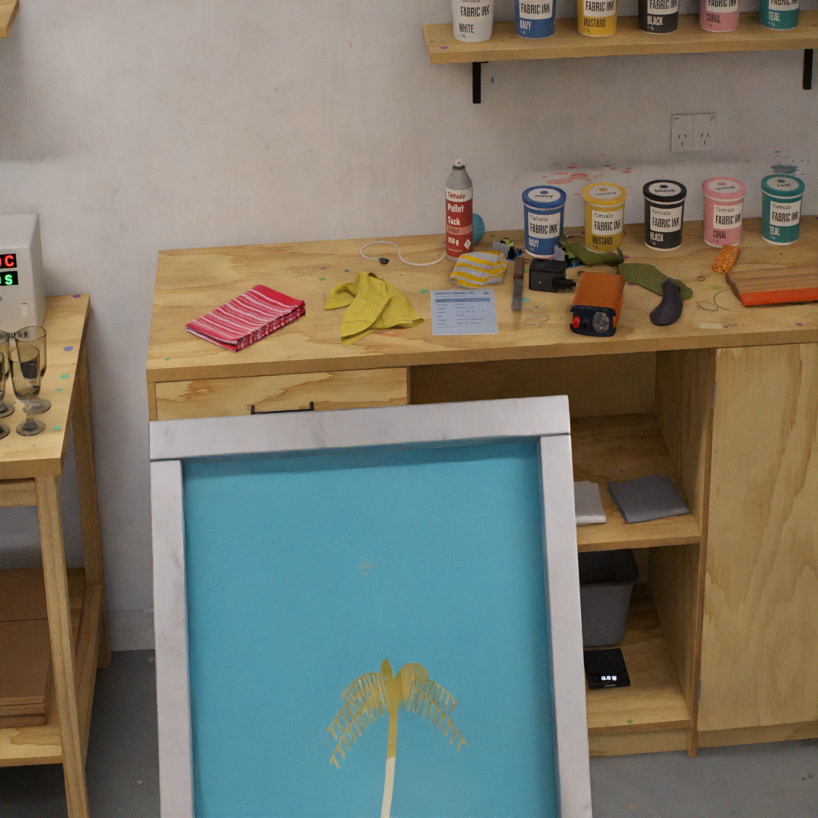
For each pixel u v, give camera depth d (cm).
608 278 402.5
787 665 424.0
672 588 446.5
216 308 405.3
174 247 438.9
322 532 212.7
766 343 394.6
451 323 399.6
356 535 212.8
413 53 427.2
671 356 437.2
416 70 428.7
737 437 402.0
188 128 428.9
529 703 211.3
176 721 205.3
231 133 430.3
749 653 421.9
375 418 211.4
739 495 407.1
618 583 445.5
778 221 429.9
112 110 425.8
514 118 434.8
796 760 431.1
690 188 444.7
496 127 435.2
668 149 440.7
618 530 414.6
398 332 396.7
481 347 389.8
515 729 210.8
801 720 429.8
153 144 429.6
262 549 212.0
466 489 214.3
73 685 393.3
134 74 423.3
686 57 433.0
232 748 208.6
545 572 211.9
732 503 407.7
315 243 438.1
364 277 409.1
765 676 424.5
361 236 442.0
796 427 402.4
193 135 429.6
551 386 456.2
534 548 213.8
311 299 411.7
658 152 440.8
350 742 209.5
